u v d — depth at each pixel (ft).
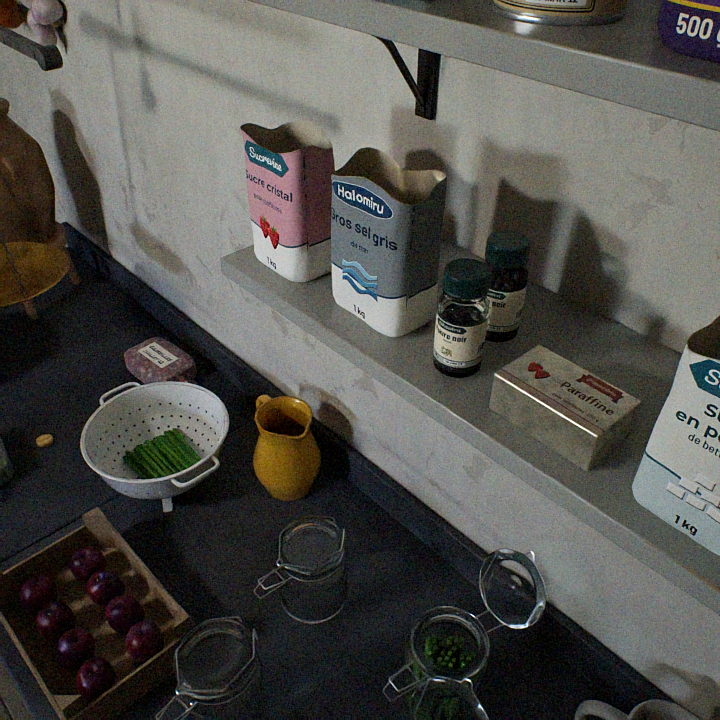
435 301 2.222
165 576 3.566
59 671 3.154
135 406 4.150
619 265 2.200
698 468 1.495
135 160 4.557
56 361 4.944
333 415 4.010
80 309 5.457
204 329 4.882
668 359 2.129
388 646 3.274
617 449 1.828
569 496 1.724
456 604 3.449
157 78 3.887
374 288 2.132
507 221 2.461
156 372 4.593
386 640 3.298
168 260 4.844
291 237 2.331
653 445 1.569
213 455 3.733
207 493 3.999
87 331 5.229
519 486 3.029
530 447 1.832
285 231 2.333
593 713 2.572
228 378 4.778
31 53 2.340
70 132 5.203
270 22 2.965
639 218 2.082
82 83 4.669
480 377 2.057
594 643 3.047
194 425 4.222
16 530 3.787
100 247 5.784
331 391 3.910
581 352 2.154
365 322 2.274
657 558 1.592
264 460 3.763
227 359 4.654
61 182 5.827
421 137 2.598
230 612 3.408
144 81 4.014
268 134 2.384
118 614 3.201
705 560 1.558
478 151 2.427
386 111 2.676
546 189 2.284
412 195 2.150
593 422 1.720
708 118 1.112
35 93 5.405
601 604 2.953
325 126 2.983
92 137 4.930
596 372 2.078
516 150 2.307
